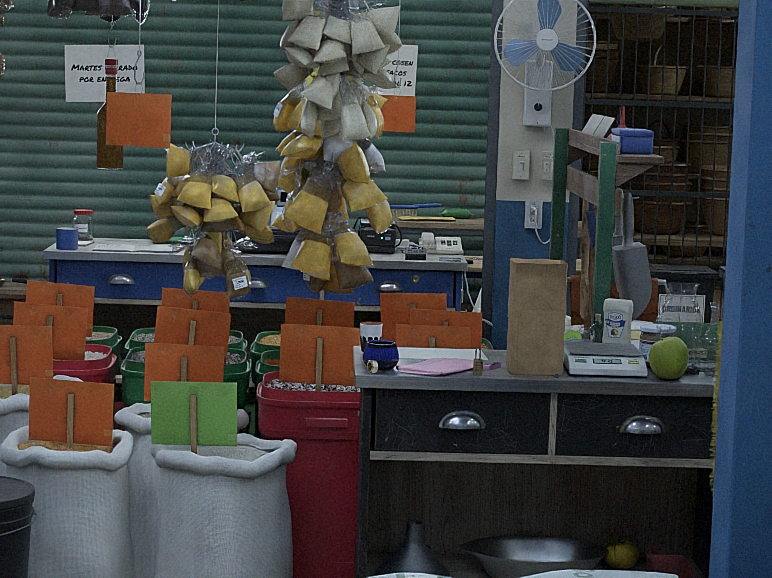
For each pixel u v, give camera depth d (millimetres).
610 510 4744
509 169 7818
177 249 7403
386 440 4315
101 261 7237
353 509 4932
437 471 4721
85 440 4538
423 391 4304
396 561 4480
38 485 4456
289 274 7260
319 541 4940
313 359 4912
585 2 7777
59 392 4519
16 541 4201
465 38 10050
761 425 2203
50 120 10048
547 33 7473
